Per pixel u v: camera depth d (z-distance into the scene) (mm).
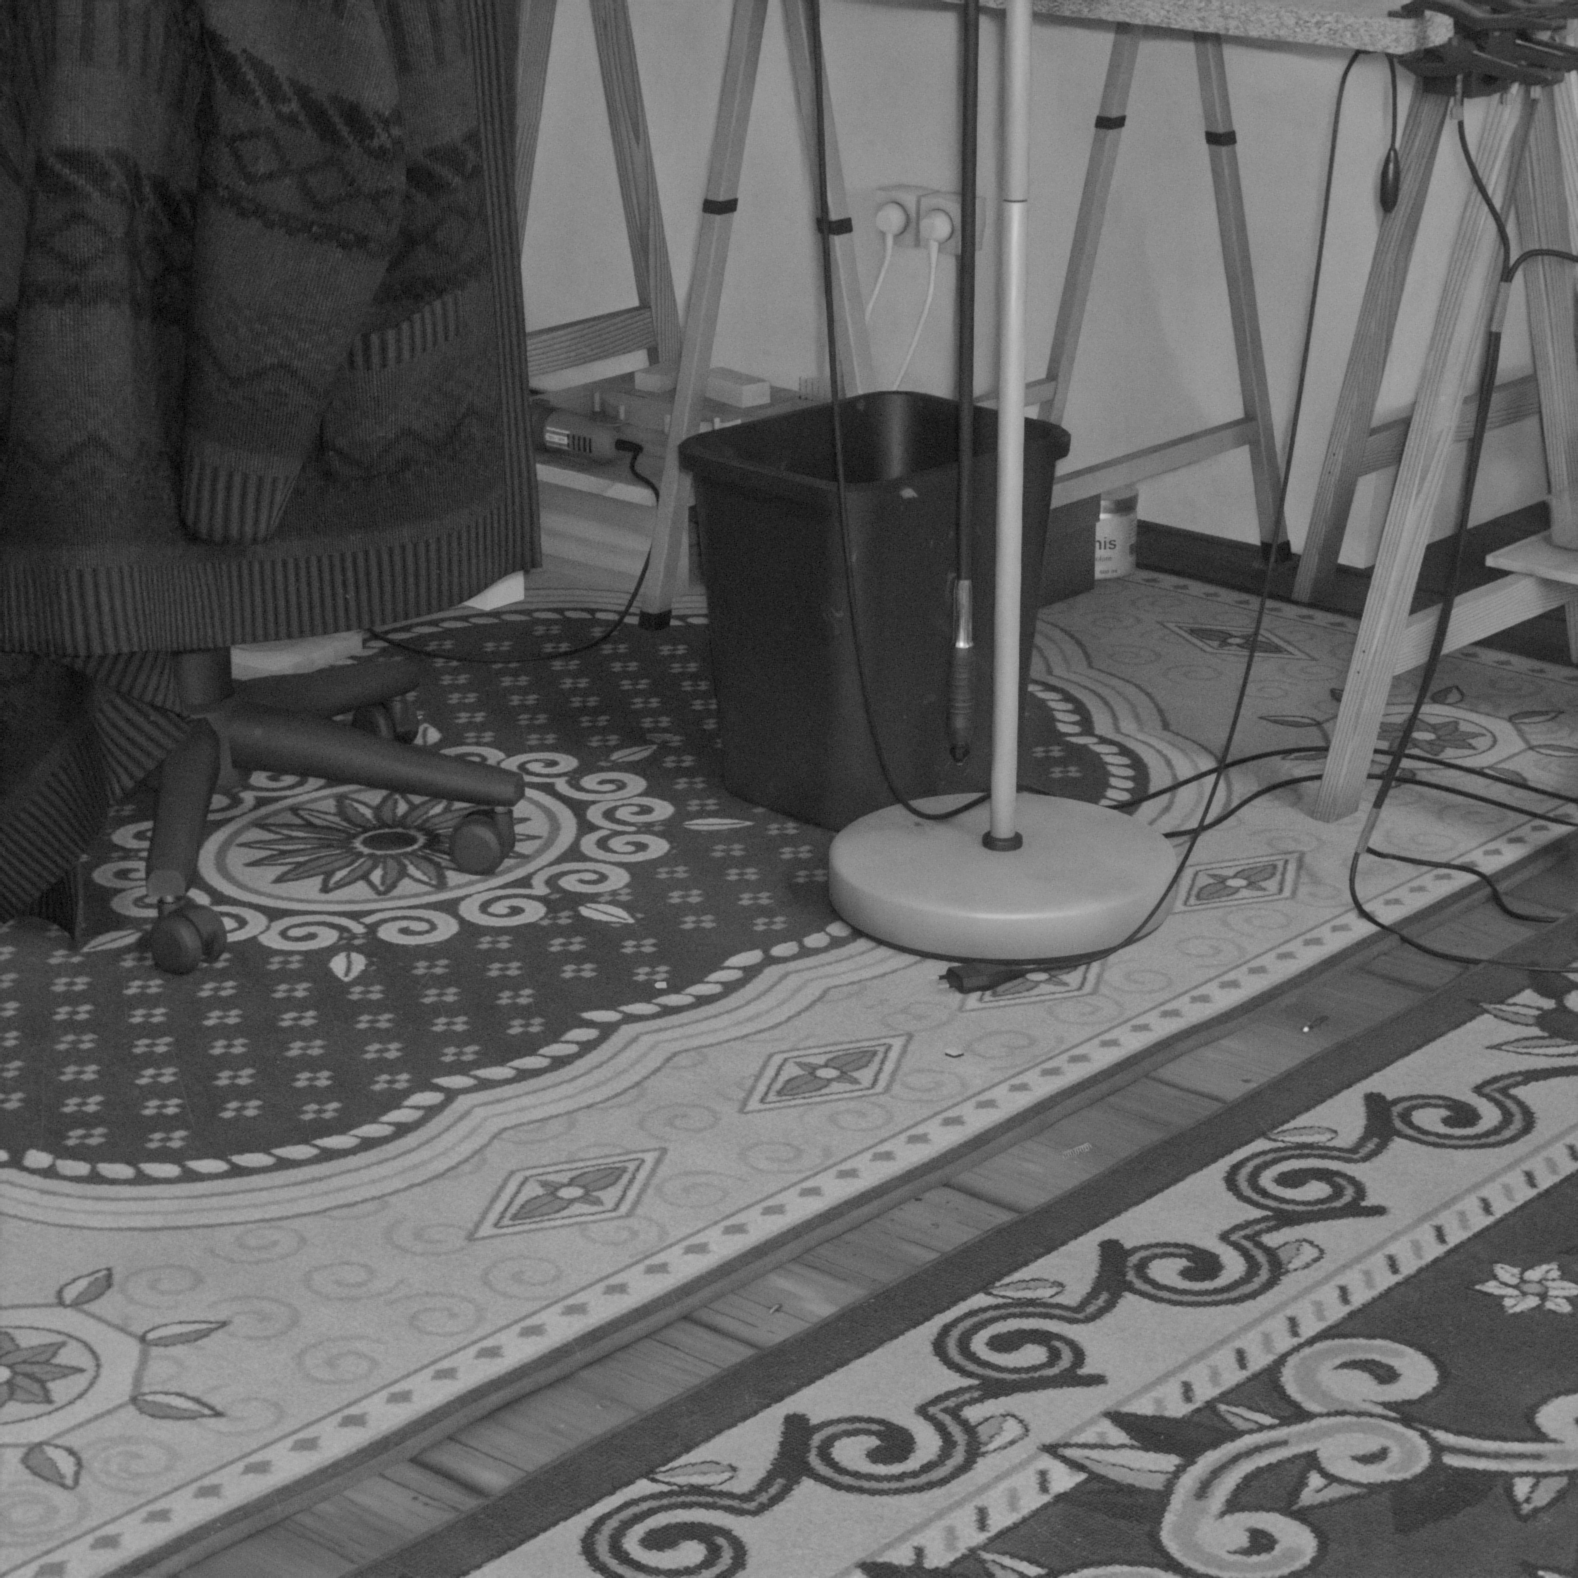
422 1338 2543
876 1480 2370
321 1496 2356
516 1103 2896
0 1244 2672
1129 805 3509
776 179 4745
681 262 4860
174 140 2922
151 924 3238
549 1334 2549
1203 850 3408
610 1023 3040
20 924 3235
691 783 3571
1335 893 3308
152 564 2936
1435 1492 2356
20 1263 2645
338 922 3243
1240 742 3682
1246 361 4218
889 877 3199
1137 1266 2645
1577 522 3716
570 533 4184
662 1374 2513
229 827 3457
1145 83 4377
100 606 2886
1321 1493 2356
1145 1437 2420
